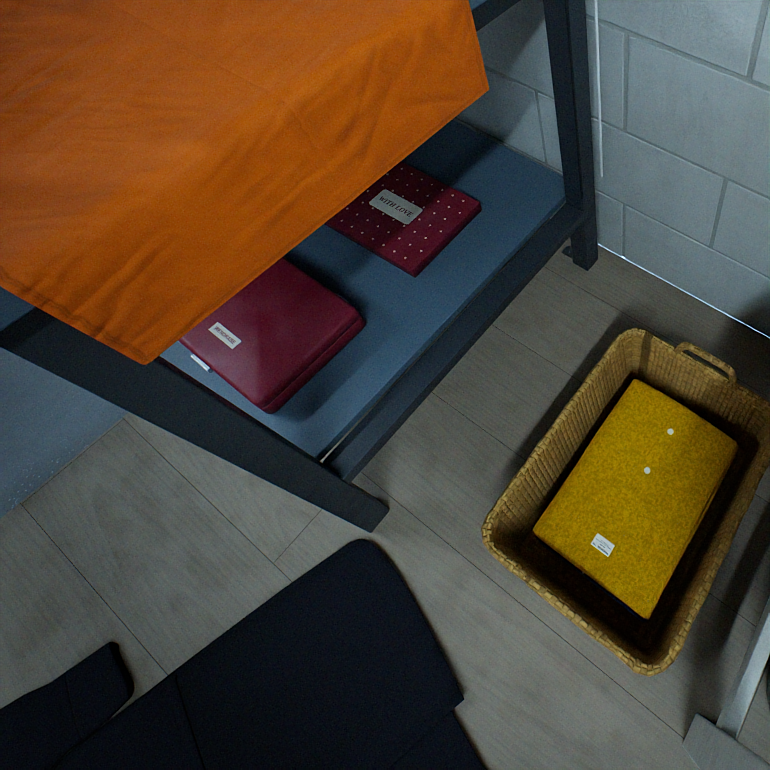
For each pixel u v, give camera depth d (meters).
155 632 0.894
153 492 1.015
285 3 0.542
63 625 0.897
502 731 0.831
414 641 0.881
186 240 0.437
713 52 0.793
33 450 1.054
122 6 0.534
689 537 0.882
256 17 0.528
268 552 0.963
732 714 0.702
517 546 0.955
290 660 0.861
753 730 0.836
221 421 0.589
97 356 0.452
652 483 0.917
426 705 0.832
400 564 0.956
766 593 0.940
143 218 0.404
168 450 1.059
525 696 0.855
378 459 1.057
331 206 0.543
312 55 0.494
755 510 1.016
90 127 0.437
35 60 0.484
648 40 0.848
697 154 0.953
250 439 0.636
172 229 0.425
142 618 0.904
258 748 0.801
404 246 1.027
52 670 0.863
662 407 0.995
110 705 0.828
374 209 1.077
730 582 0.949
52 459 1.046
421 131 0.602
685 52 0.821
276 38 0.509
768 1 0.700
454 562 0.959
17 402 1.107
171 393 0.524
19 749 0.790
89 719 0.818
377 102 0.535
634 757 0.816
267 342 0.879
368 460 0.864
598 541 0.865
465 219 1.075
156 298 0.438
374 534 0.982
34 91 0.460
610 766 0.810
